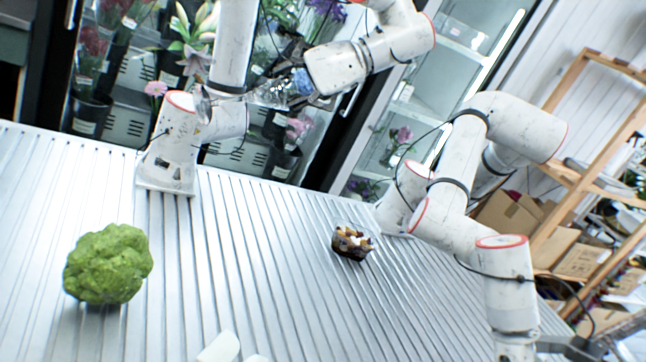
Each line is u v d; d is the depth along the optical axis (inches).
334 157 81.23
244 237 43.06
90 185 39.45
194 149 42.95
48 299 28.01
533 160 40.88
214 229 41.62
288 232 46.73
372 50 33.26
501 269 26.58
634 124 71.91
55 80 60.77
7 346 24.48
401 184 54.67
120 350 27.65
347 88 34.24
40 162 39.17
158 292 32.28
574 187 76.99
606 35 83.61
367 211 58.56
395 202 55.41
